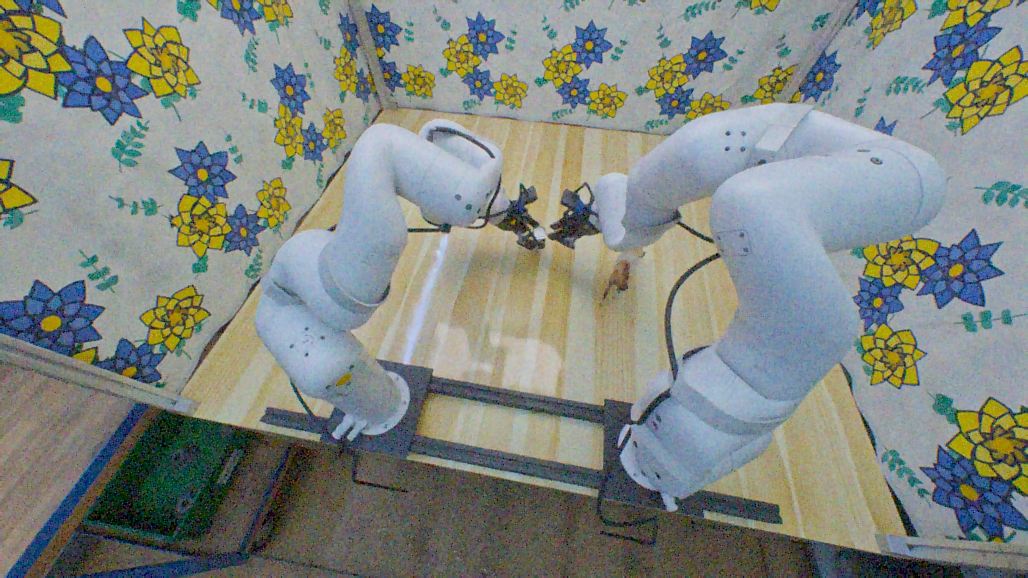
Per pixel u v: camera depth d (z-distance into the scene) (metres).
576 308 0.889
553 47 1.158
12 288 0.498
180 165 0.694
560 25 1.103
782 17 0.995
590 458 0.691
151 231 0.660
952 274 0.622
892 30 0.804
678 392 0.319
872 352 0.745
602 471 0.651
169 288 0.716
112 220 0.600
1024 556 0.465
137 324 0.667
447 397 0.756
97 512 1.041
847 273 0.828
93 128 0.564
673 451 0.347
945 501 0.588
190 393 0.756
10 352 0.485
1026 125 0.548
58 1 0.506
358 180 0.390
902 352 0.690
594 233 0.763
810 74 1.061
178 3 0.655
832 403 0.758
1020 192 0.551
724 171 0.342
